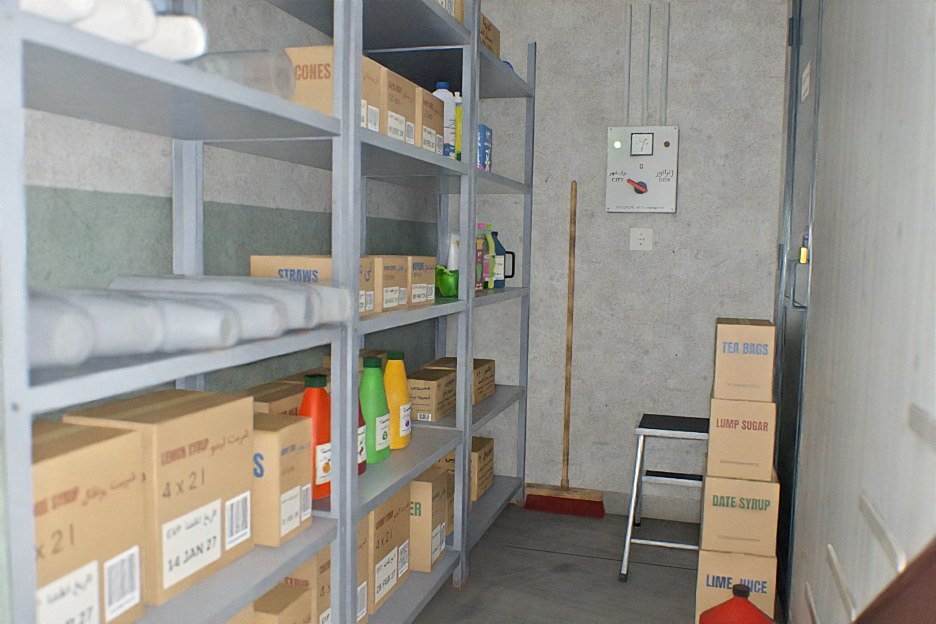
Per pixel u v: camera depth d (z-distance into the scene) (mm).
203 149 1788
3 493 822
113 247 1530
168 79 1064
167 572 1254
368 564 2010
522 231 3290
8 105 816
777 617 2350
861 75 1376
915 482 903
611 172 3061
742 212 3041
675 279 3131
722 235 3068
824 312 1707
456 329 3404
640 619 2329
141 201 1600
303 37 2195
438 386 2614
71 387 924
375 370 2103
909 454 948
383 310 1932
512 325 3333
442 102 2291
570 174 3216
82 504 1066
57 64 964
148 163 1614
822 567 1553
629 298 3188
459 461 2496
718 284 3086
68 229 1418
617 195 3062
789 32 2674
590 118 3176
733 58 3005
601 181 3183
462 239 2436
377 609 2096
